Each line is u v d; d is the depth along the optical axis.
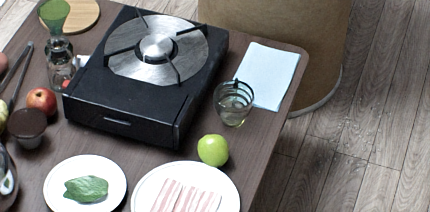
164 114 1.894
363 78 2.582
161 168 1.888
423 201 2.283
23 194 1.858
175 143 1.915
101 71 1.977
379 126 2.456
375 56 2.646
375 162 2.369
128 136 1.953
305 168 2.350
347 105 2.508
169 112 1.898
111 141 1.962
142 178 1.866
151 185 1.865
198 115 2.020
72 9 2.240
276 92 2.070
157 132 1.909
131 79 1.962
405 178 2.333
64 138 1.965
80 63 2.051
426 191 2.305
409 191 2.304
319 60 2.360
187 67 2.015
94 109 1.922
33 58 2.135
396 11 2.788
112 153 1.939
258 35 2.259
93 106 1.916
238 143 1.966
